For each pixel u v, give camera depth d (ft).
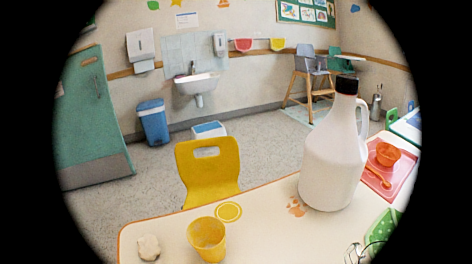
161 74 5.791
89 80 3.094
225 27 5.924
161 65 5.621
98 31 4.228
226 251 1.108
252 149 5.315
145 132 5.518
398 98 5.731
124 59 5.061
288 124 6.634
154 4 4.663
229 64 6.567
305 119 6.922
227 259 1.049
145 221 1.336
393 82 5.785
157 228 1.280
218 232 1.097
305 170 1.358
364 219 1.147
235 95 7.170
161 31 5.183
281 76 7.600
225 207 1.483
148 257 0.952
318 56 6.850
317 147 1.214
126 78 5.344
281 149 5.195
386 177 1.495
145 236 1.079
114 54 4.838
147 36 4.802
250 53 6.628
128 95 5.597
